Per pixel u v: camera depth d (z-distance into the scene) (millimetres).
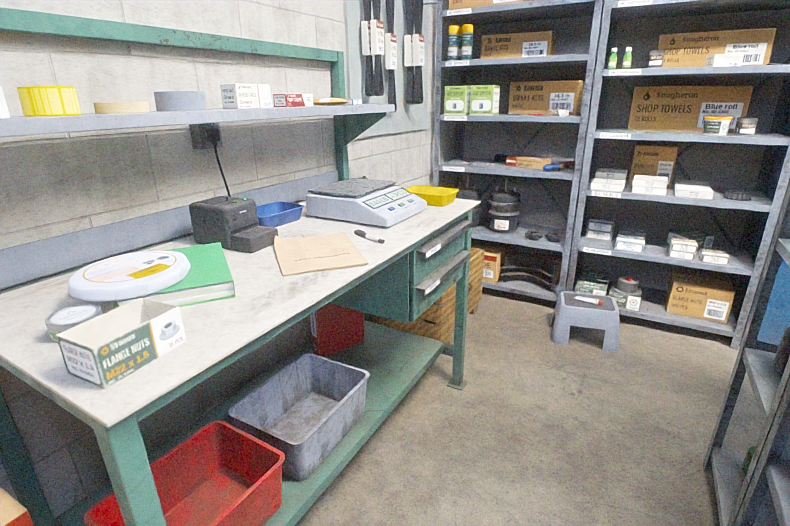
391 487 1539
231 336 782
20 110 987
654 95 2407
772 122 2316
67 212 1107
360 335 2038
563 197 2996
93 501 1236
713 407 1906
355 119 1928
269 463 1218
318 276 1044
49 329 755
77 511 1204
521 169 2698
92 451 1262
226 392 1685
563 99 2638
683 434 1756
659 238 2719
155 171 1294
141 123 936
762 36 2076
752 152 2407
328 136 1969
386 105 1783
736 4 2055
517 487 1531
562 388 2053
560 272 2936
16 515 644
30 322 838
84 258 1141
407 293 1440
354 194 1455
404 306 1463
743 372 1446
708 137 2126
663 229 2748
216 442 1314
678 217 2686
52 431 1158
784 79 2238
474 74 3042
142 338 684
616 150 2746
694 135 2153
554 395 2006
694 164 2562
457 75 3114
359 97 2094
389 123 2372
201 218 1241
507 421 1849
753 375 1272
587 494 1498
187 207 1383
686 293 2466
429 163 2936
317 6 1769
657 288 2871
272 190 1694
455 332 1985
